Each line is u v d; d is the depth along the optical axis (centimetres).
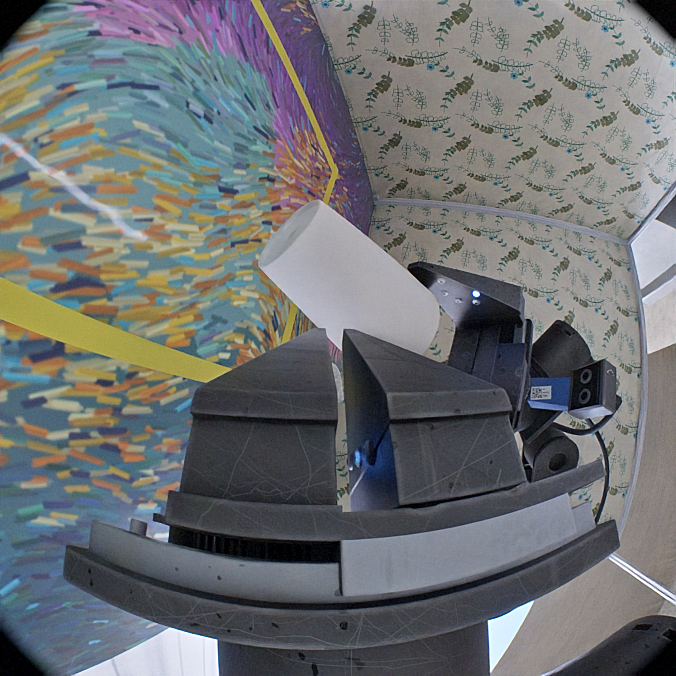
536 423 25.3
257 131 31.3
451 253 84.6
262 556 6.2
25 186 8.6
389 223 93.1
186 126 20.7
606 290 66.6
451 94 47.6
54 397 13.7
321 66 41.4
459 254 83.8
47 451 12.6
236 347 36.9
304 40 33.0
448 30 30.9
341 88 52.7
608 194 53.5
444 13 27.0
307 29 32.3
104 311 18.0
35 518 9.9
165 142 19.2
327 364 6.7
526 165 60.3
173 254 24.4
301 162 44.2
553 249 75.3
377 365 6.8
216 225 29.3
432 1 24.8
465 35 30.7
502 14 22.3
